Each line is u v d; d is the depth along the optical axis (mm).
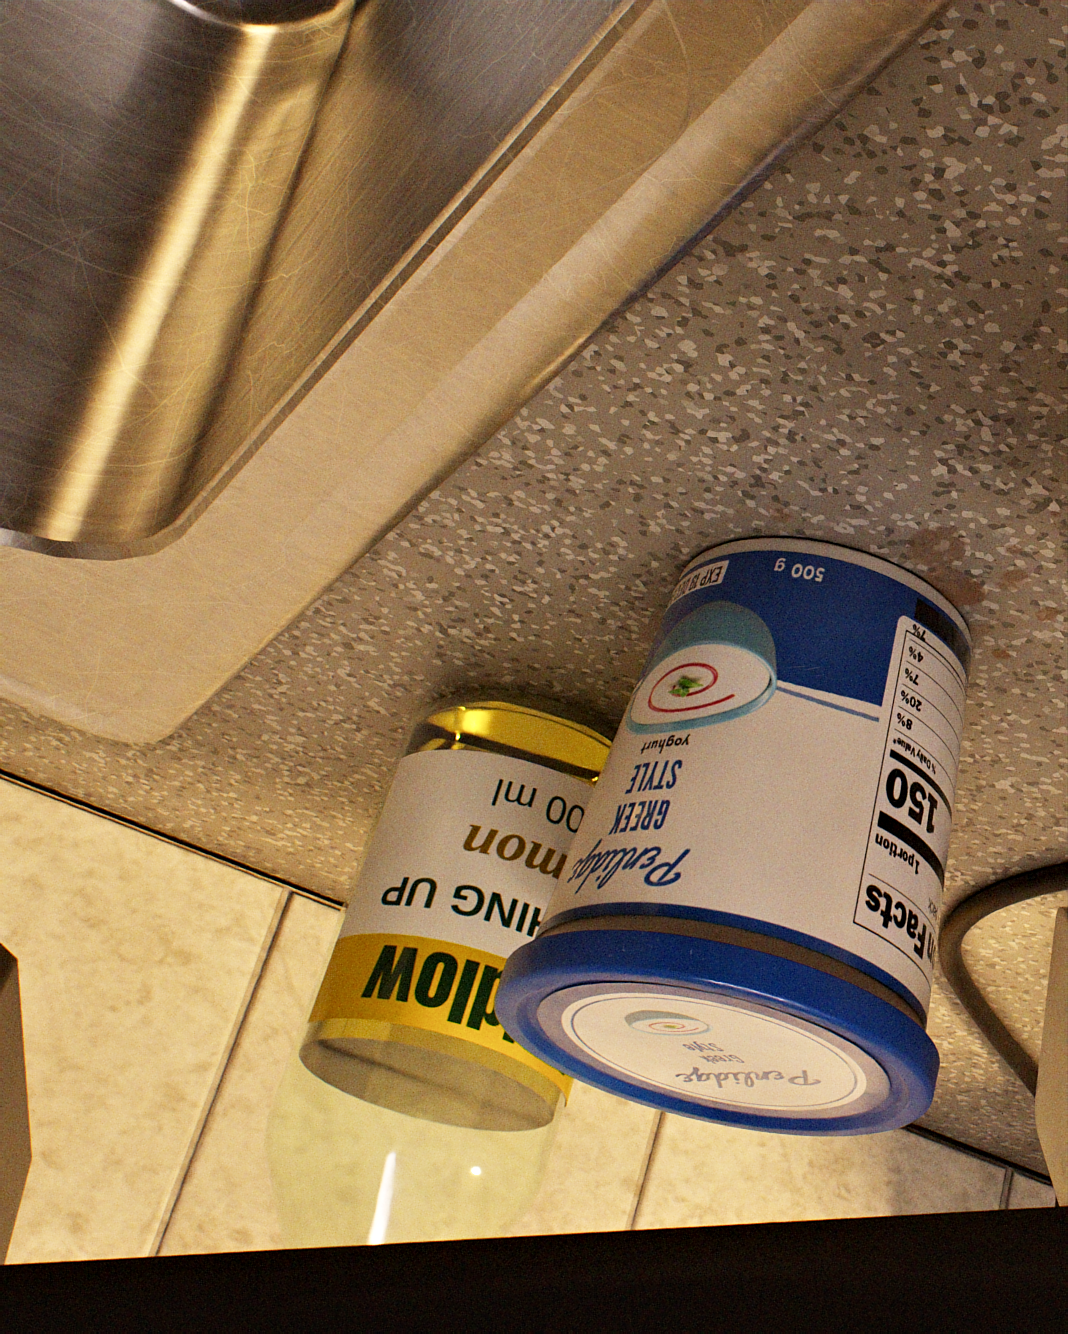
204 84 637
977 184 396
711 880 457
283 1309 97
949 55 370
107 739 680
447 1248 102
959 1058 797
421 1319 97
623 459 494
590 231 422
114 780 708
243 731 658
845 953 459
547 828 582
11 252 598
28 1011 698
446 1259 101
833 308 434
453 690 610
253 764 678
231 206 618
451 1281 100
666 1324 98
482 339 459
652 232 417
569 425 486
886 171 397
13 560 582
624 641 568
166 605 589
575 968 449
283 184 608
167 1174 707
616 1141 800
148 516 571
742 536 514
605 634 566
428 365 471
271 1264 100
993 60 369
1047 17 359
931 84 377
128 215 617
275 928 755
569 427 487
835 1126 510
